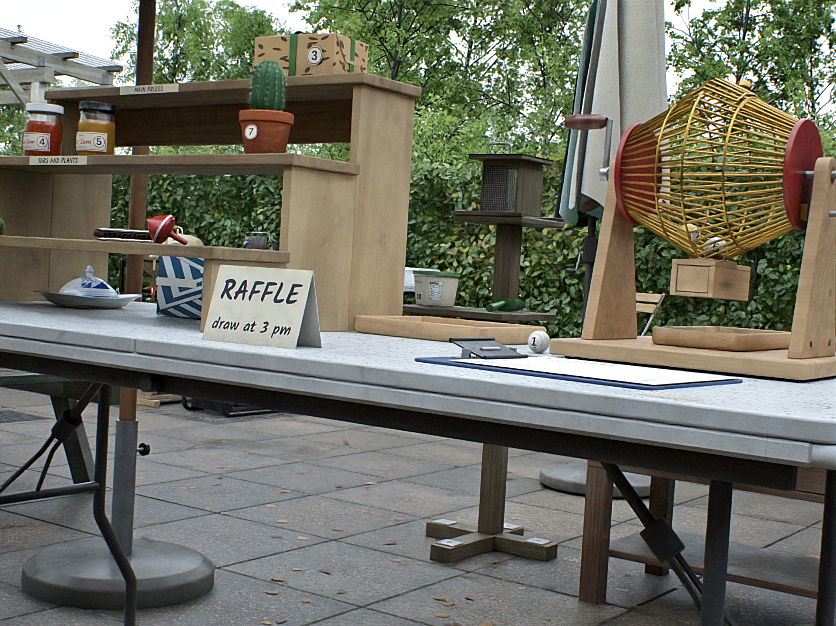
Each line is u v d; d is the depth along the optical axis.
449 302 3.491
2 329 1.712
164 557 3.052
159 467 4.724
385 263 2.033
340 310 1.942
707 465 1.142
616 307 1.694
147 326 1.782
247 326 1.537
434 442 5.848
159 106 2.402
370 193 1.985
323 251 1.896
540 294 8.585
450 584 3.224
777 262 7.541
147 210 10.027
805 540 4.063
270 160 1.833
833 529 1.600
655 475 3.002
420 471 4.993
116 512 3.020
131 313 2.129
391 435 6.006
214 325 1.563
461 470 5.076
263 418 6.398
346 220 1.938
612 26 4.662
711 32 29.038
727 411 1.088
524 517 4.169
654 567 3.448
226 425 6.016
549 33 27.733
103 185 2.507
